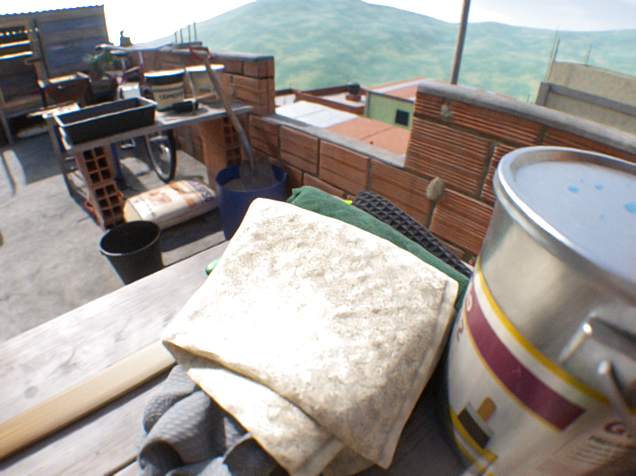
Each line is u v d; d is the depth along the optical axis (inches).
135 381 9.96
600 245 4.77
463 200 45.87
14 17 111.32
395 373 8.17
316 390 6.99
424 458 8.61
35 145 131.18
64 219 79.67
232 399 7.03
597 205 5.97
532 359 5.57
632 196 6.48
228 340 8.21
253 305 9.23
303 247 9.90
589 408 4.85
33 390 9.41
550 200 6.02
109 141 54.92
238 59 72.68
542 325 5.27
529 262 5.40
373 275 9.41
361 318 8.76
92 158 57.25
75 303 55.90
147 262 58.79
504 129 37.97
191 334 8.45
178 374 9.58
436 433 9.23
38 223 77.73
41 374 9.97
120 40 137.98
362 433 7.15
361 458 7.95
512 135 37.45
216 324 8.80
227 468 6.51
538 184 6.62
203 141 83.51
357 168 58.87
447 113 42.60
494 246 6.64
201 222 80.21
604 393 4.17
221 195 66.52
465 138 42.21
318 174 68.09
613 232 5.12
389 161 53.38
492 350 6.60
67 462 7.73
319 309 8.92
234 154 79.38
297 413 6.85
